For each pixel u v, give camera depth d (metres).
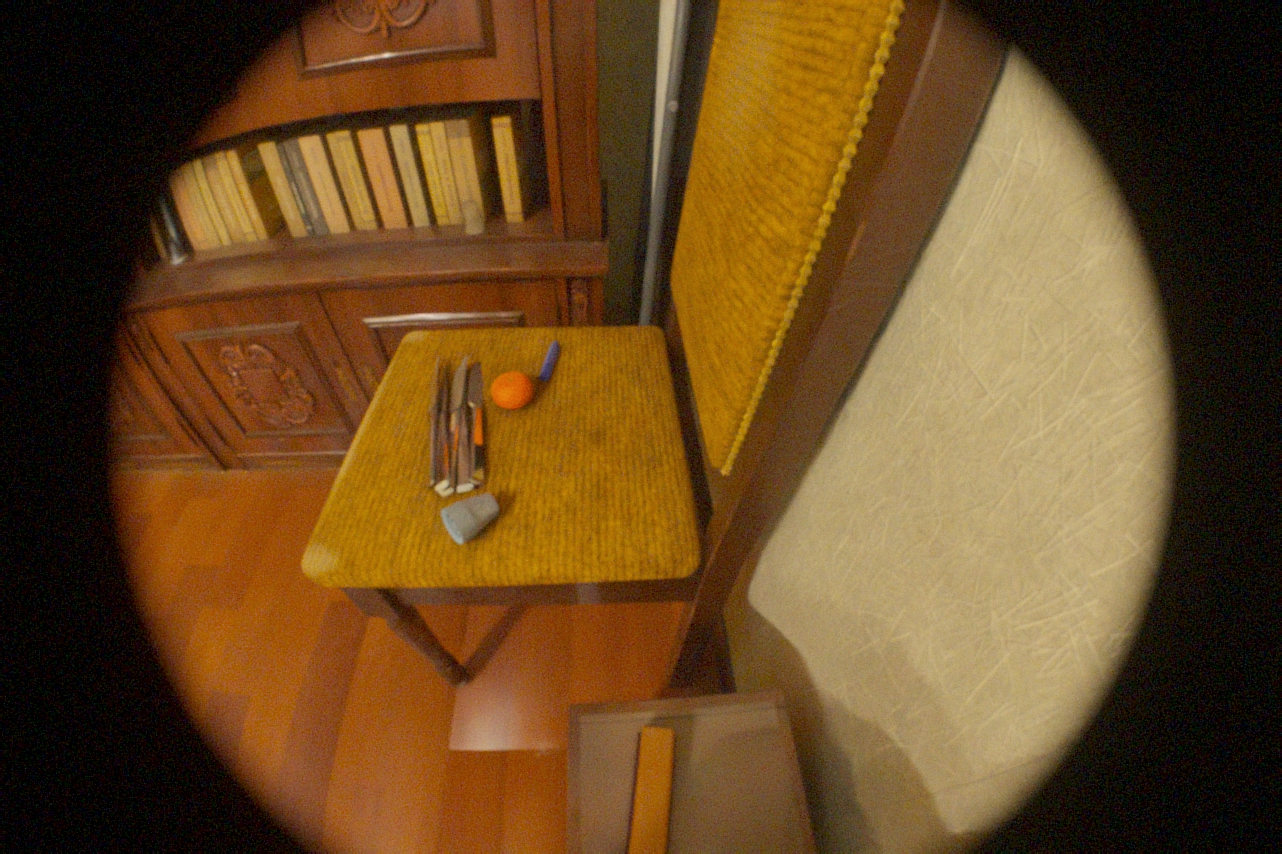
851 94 0.214
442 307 0.832
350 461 0.549
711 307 0.411
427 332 0.742
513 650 0.851
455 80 0.629
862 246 0.238
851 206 0.238
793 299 0.298
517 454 0.556
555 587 0.517
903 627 0.304
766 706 0.389
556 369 0.673
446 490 0.505
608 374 0.662
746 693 0.397
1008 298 0.210
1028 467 0.202
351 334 0.855
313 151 0.718
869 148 0.220
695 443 0.651
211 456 1.063
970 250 0.233
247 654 0.803
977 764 0.222
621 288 1.309
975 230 0.227
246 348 0.844
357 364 0.906
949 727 0.250
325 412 0.990
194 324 0.797
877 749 0.328
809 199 0.256
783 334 0.317
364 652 0.830
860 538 0.363
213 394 0.917
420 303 0.822
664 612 0.912
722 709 0.388
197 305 0.770
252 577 0.917
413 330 0.861
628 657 0.850
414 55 0.591
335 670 0.802
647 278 0.853
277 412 0.967
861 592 0.362
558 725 0.764
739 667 0.738
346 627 0.861
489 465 0.544
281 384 0.919
